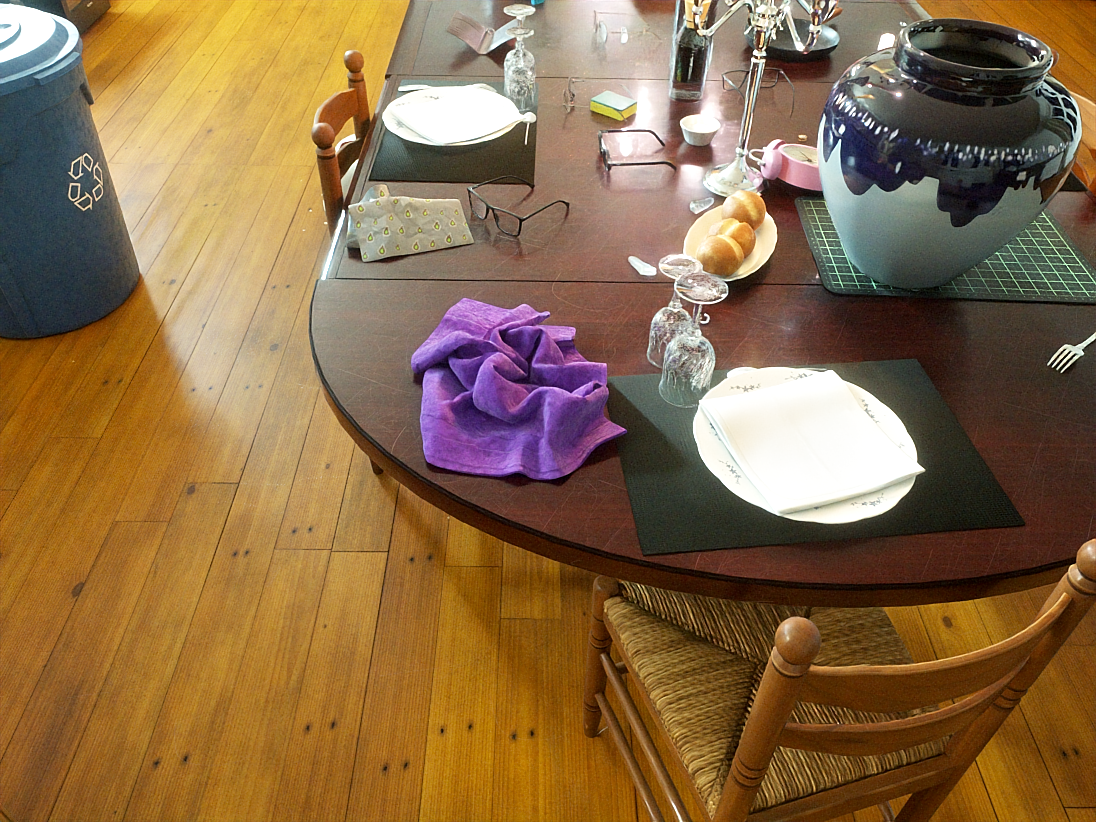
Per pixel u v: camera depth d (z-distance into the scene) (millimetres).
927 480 1050
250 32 4163
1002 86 1112
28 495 1996
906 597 951
